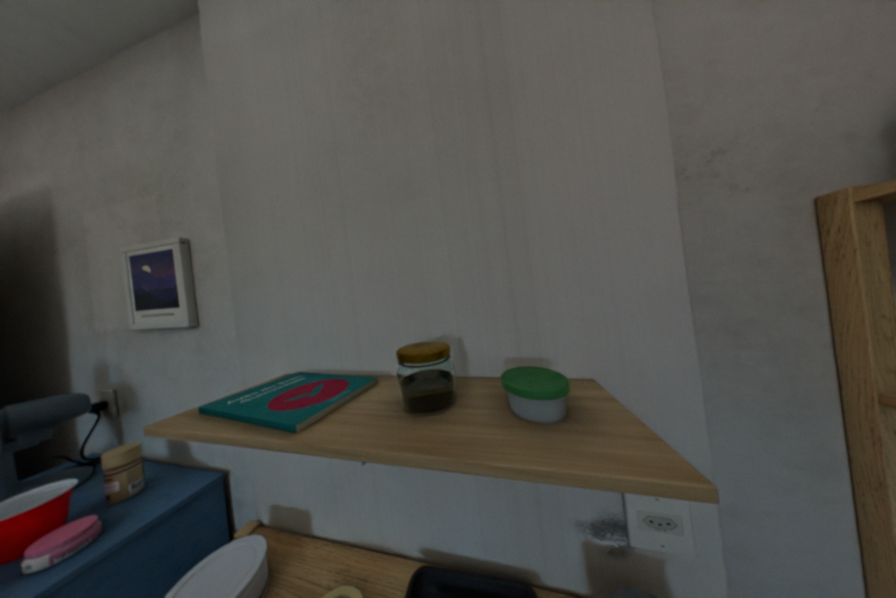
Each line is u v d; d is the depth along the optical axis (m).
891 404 0.256
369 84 0.378
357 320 0.393
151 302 0.583
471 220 0.343
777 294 0.308
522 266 0.327
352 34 0.383
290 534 0.427
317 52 0.400
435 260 0.358
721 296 0.322
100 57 0.625
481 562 0.351
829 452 0.299
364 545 0.400
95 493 0.501
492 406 0.249
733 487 0.324
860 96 0.285
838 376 0.295
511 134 0.327
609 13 0.295
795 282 0.303
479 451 0.178
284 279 0.428
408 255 0.368
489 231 0.337
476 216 0.341
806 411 0.304
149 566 0.422
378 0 0.371
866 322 0.266
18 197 0.755
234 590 0.306
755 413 0.316
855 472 0.289
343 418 0.244
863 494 0.284
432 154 0.355
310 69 0.405
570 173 0.310
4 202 0.776
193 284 0.567
